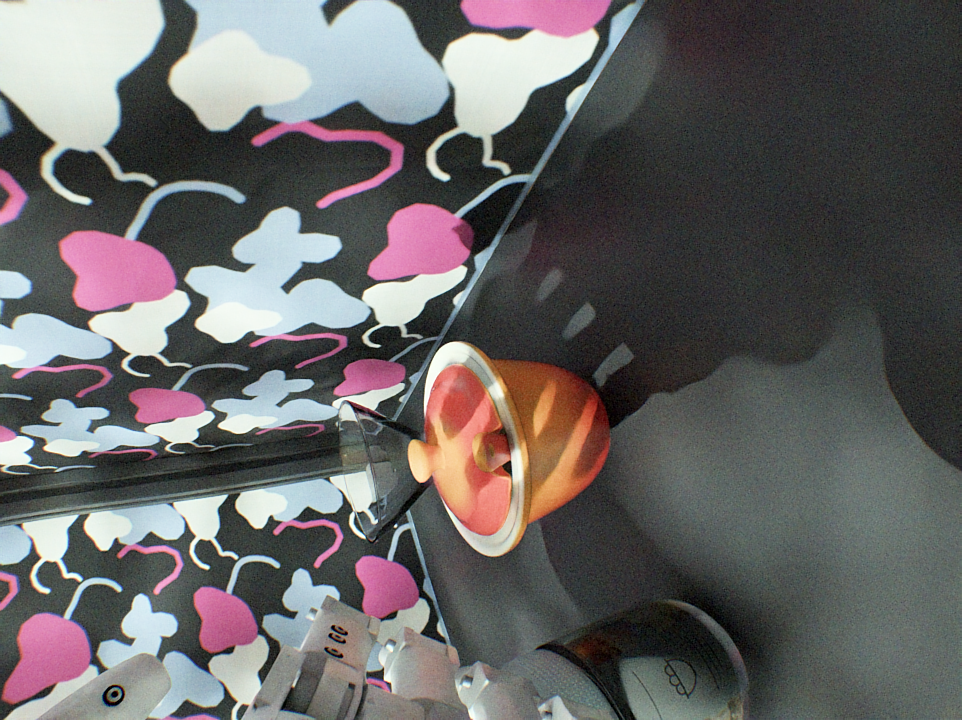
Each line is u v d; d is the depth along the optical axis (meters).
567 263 0.277
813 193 0.146
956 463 0.113
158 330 0.299
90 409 0.350
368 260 0.314
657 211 0.214
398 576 0.550
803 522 0.162
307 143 0.218
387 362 0.450
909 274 0.120
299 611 0.495
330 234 0.281
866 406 0.138
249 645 0.458
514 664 0.190
